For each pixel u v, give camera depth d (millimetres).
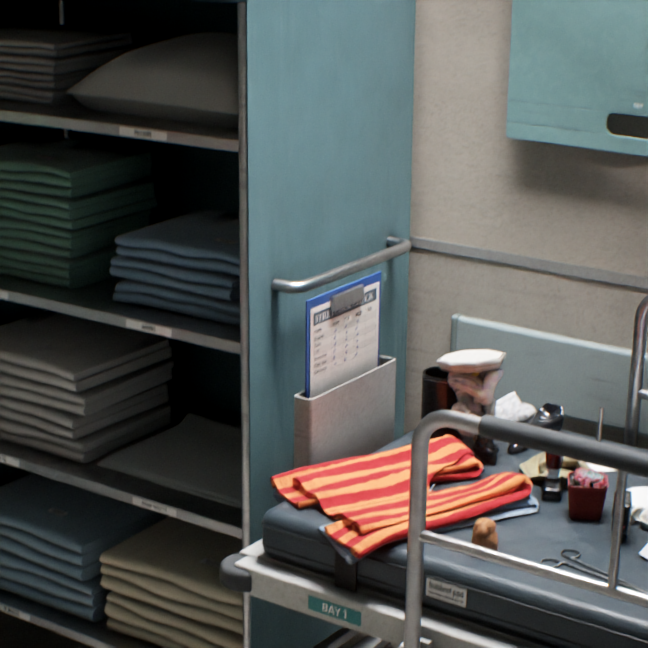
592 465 2719
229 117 2728
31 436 3298
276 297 2786
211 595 3106
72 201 3069
